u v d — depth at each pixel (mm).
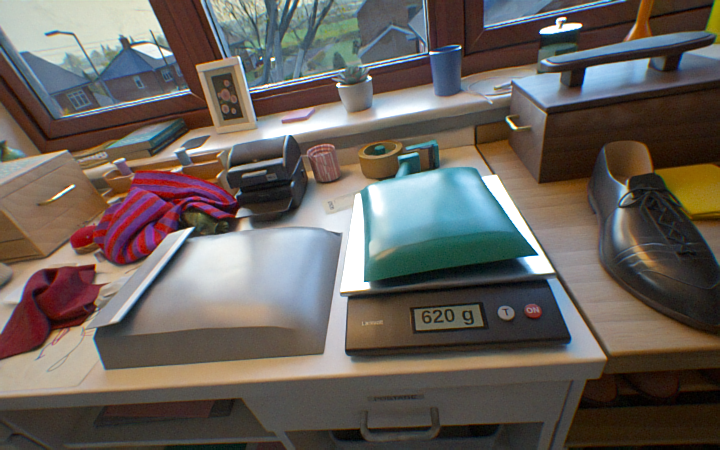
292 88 974
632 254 386
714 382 600
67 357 481
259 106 1004
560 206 544
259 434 605
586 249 456
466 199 446
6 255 753
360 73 809
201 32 897
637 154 496
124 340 432
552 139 561
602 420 591
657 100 512
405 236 414
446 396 425
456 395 422
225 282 461
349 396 437
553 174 597
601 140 555
